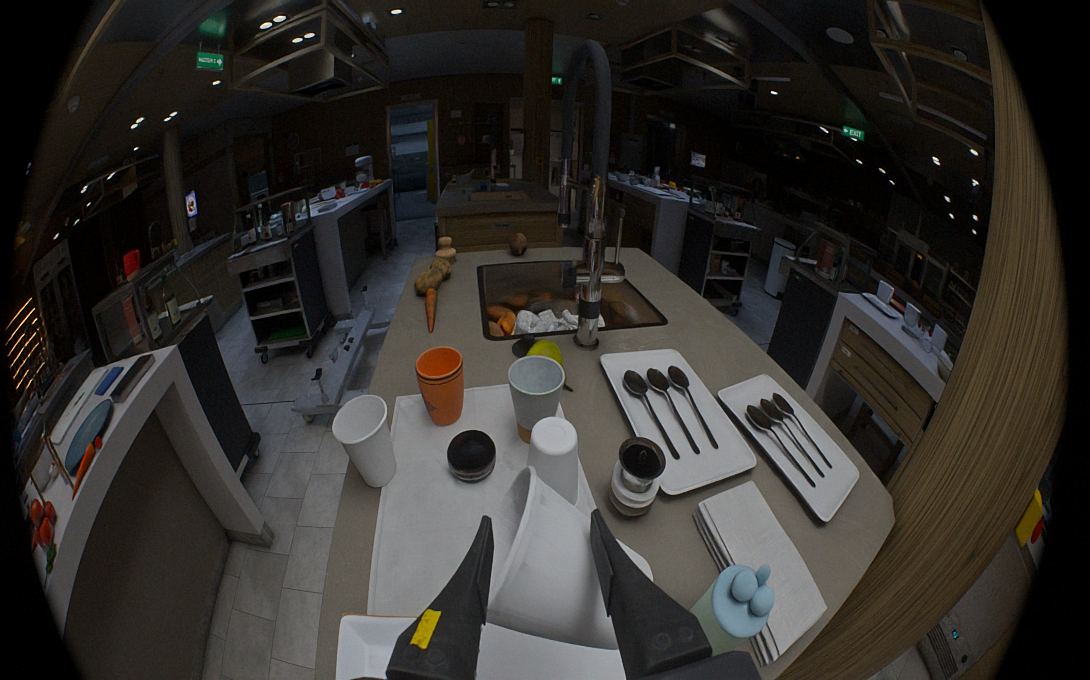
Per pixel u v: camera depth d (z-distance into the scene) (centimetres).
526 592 11.8
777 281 356.3
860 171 409.9
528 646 24.4
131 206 205.6
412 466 41.8
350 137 506.2
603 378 59.3
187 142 247.9
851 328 110.9
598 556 12.1
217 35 81.3
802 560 25.8
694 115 629.0
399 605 26.8
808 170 620.9
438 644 7.0
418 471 41.2
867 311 100.9
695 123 639.1
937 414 21.9
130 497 34.6
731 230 245.5
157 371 48.2
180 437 64.9
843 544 27.5
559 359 53.9
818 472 37.8
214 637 55.5
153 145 142.1
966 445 12.3
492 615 11.9
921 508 20.2
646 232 389.8
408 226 569.2
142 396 40.1
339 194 283.3
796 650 19.5
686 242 294.9
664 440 45.9
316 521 118.4
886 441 121.3
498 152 598.3
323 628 22.6
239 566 86.8
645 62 258.0
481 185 262.1
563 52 382.7
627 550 15.6
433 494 38.6
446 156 577.8
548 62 265.7
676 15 184.0
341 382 168.6
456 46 342.3
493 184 253.7
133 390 38.0
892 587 21.5
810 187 629.0
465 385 56.5
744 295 358.4
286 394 185.0
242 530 92.0
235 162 335.3
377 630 21.2
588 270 59.7
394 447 44.1
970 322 14.2
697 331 75.2
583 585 12.7
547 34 249.9
